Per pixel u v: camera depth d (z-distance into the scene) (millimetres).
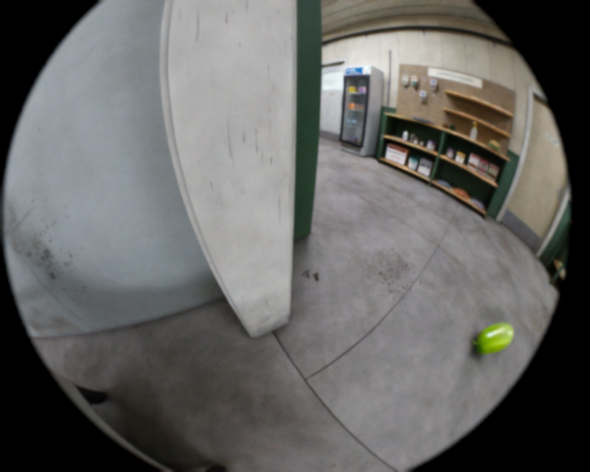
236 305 377
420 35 1044
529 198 604
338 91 3213
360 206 1404
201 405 295
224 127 180
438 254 888
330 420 274
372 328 579
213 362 461
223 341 545
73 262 249
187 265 533
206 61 124
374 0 872
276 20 121
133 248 389
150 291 488
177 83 122
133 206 344
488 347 213
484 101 817
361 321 615
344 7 1294
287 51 156
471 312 475
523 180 667
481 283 596
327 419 279
